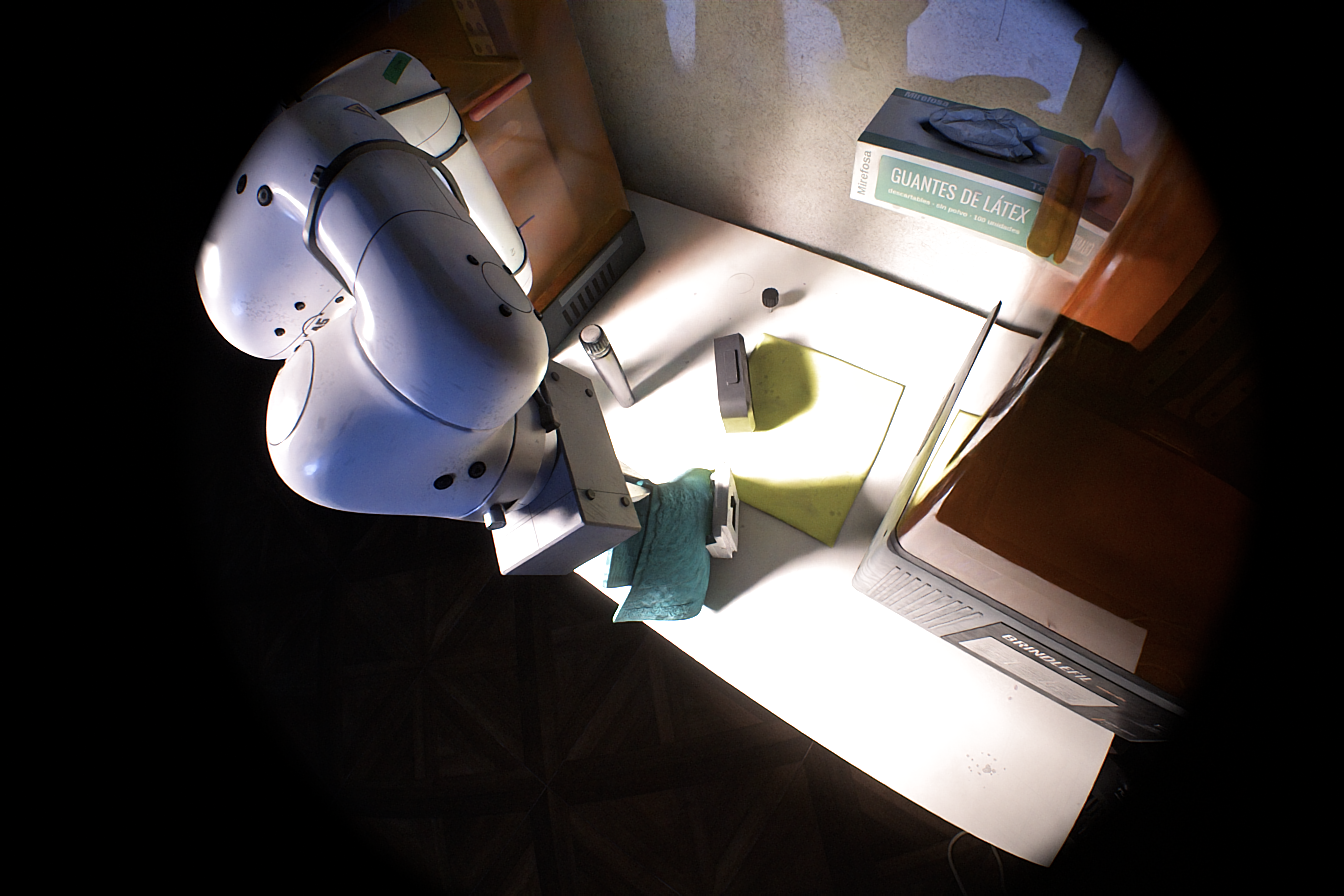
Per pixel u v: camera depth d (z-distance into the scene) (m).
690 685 1.149
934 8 0.439
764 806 1.010
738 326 0.726
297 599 1.348
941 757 0.448
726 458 0.625
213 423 1.749
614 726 1.121
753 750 1.068
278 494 1.537
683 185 0.886
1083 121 0.443
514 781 1.078
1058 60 0.409
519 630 1.250
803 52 0.561
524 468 0.227
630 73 0.731
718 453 0.630
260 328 0.178
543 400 0.243
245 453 1.645
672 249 0.818
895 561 0.353
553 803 1.049
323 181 0.143
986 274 0.675
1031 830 0.402
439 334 0.156
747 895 0.925
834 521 0.572
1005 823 0.410
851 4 0.482
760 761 1.055
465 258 0.168
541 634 1.240
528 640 1.236
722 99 0.685
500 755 1.109
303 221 0.159
